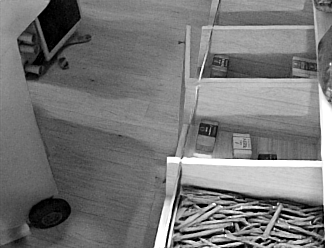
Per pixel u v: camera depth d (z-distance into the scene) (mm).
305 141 1340
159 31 2817
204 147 1241
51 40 2298
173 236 940
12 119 1195
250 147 1262
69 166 1904
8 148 1251
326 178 747
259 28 1410
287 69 1519
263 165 983
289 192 1054
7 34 995
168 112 2302
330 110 883
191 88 1213
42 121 2065
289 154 1306
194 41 2806
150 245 1696
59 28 2362
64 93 2244
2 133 1198
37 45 2179
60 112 2139
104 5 2926
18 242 1538
